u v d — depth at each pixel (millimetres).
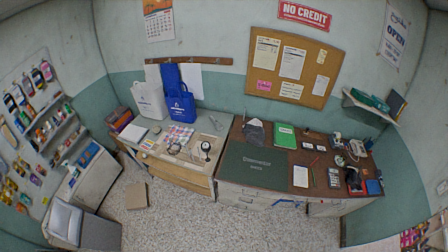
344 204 625
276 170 724
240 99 1018
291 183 657
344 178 622
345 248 602
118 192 1216
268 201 808
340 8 333
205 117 1095
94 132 1210
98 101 1202
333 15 389
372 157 697
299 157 789
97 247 437
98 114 1240
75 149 909
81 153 1000
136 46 899
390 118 423
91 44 830
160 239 911
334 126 878
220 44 764
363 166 655
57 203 315
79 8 411
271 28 603
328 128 914
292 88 803
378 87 489
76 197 664
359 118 724
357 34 379
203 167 748
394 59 276
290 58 676
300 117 949
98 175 1013
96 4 545
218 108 1145
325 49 547
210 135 940
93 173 944
